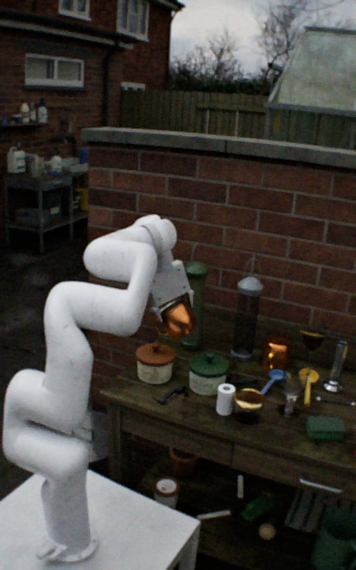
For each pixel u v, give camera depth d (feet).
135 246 2.985
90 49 19.434
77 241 18.065
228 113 20.707
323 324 5.146
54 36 17.104
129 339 6.339
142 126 22.628
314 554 4.392
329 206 4.737
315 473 3.704
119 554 3.079
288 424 4.005
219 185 5.161
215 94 20.669
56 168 16.699
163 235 3.586
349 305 4.957
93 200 5.900
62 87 18.206
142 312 2.889
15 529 3.187
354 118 10.149
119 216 5.816
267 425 3.984
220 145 4.930
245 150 4.836
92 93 20.360
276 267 5.182
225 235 5.317
